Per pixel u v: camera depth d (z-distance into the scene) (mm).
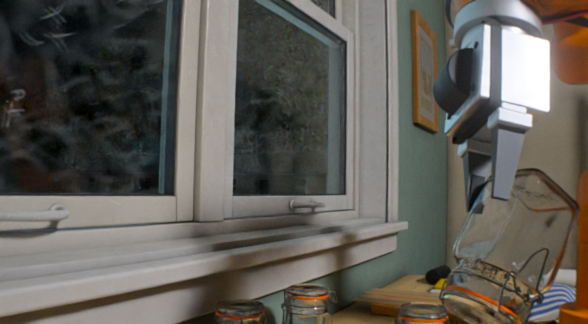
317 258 896
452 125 402
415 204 1557
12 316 383
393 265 1350
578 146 1772
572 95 1790
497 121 338
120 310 490
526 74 350
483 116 358
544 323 861
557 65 574
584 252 614
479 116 360
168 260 552
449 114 412
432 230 1776
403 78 1452
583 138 1764
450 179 2024
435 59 1779
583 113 1767
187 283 584
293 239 823
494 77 347
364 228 1080
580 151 1768
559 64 571
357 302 1087
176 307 566
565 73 572
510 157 338
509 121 336
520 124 336
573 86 1788
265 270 740
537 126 1855
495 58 352
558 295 885
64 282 404
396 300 1007
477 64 360
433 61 1768
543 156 1839
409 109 1504
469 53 377
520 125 336
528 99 344
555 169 1813
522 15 370
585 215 613
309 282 896
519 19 369
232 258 620
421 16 1685
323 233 949
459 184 2004
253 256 662
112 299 481
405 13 1497
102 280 439
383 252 1231
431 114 1717
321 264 911
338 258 980
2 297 350
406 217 1464
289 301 671
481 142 402
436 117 1769
